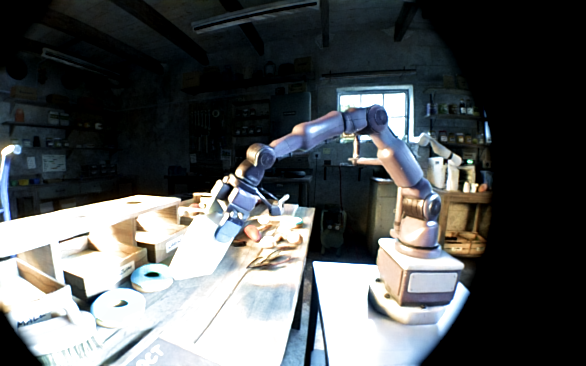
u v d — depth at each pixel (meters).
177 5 2.214
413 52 2.394
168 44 3.079
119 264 0.511
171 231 0.821
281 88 2.907
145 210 0.664
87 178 3.403
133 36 2.798
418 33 2.333
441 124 2.371
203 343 0.347
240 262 0.645
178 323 0.393
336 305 0.652
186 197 2.208
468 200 1.871
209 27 2.199
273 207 0.506
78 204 3.597
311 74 2.697
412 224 0.594
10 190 2.215
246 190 0.459
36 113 2.899
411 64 2.424
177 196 2.251
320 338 1.299
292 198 2.501
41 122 2.978
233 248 0.747
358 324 0.561
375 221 2.337
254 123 3.244
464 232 2.203
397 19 2.219
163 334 0.352
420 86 2.416
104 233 0.671
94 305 0.381
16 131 2.666
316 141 0.488
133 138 4.133
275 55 3.035
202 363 0.299
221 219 0.501
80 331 0.288
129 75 4.043
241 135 3.179
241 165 0.476
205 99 3.501
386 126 0.511
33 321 0.324
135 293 0.430
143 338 0.351
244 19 2.059
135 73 3.984
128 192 4.310
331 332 0.541
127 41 2.916
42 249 0.436
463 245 1.942
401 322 0.541
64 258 0.601
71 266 0.557
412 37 2.371
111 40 2.742
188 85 3.321
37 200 2.528
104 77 3.920
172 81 3.698
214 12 2.366
